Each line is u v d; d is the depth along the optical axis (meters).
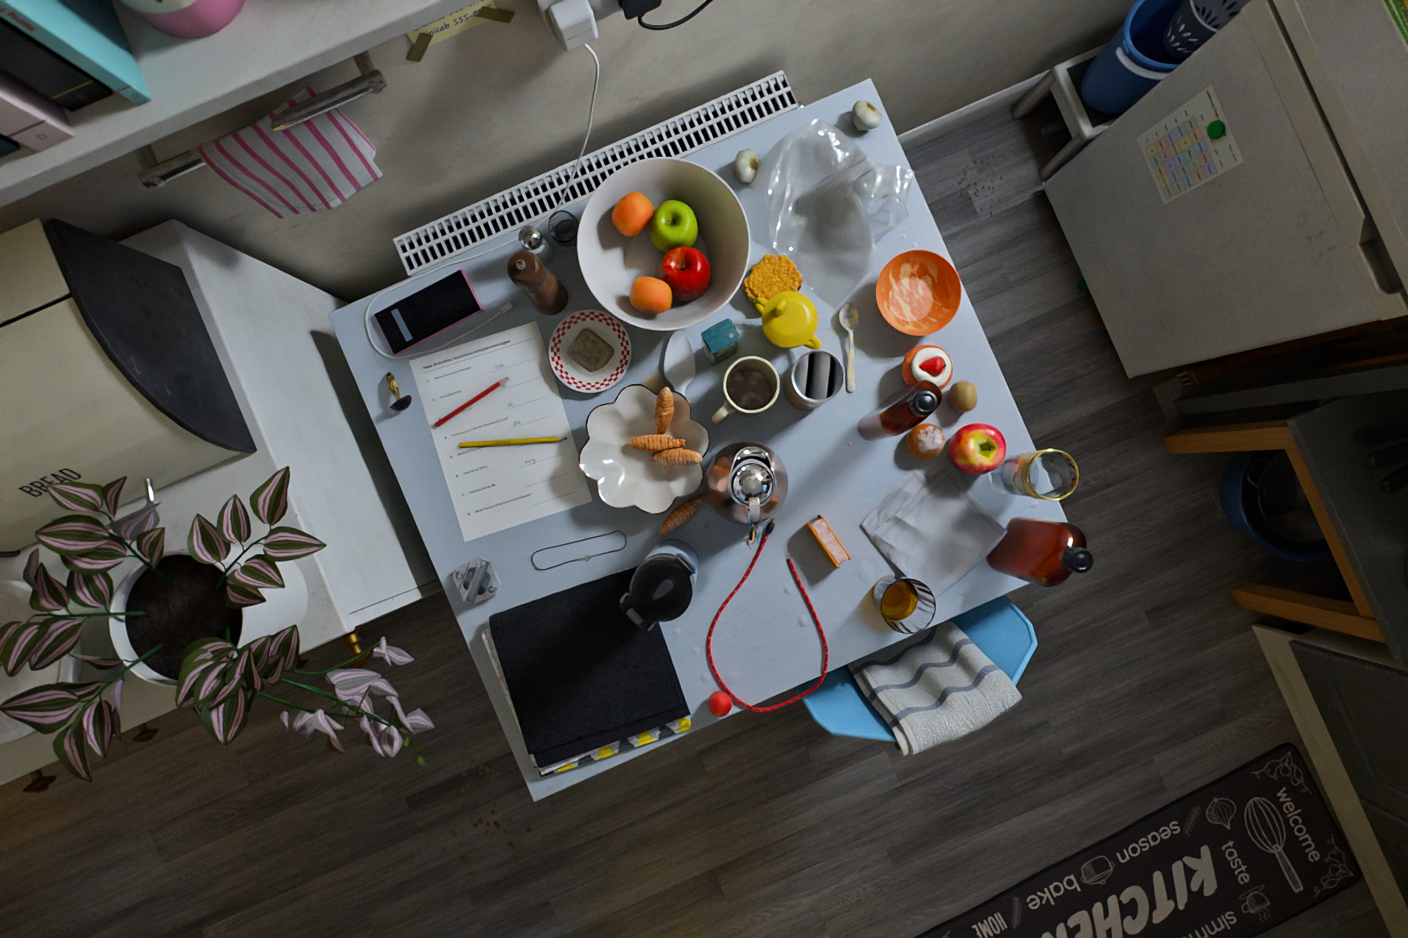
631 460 1.072
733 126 1.139
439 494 1.081
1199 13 1.504
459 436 1.083
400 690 1.814
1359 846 1.770
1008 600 1.164
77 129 0.512
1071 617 1.818
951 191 1.843
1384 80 0.965
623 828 1.807
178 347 0.812
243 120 0.803
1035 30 1.489
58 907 1.802
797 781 1.809
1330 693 1.603
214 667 0.717
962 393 1.039
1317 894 1.794
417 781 1.809
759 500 0.886
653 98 1.120
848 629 1.077
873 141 1.093
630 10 0.812
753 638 1.076
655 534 1.080
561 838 1.806
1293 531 1.810
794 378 0.979
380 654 0.876
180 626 0.757
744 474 0.882
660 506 1.039
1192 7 1.391
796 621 1.077
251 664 0.721
